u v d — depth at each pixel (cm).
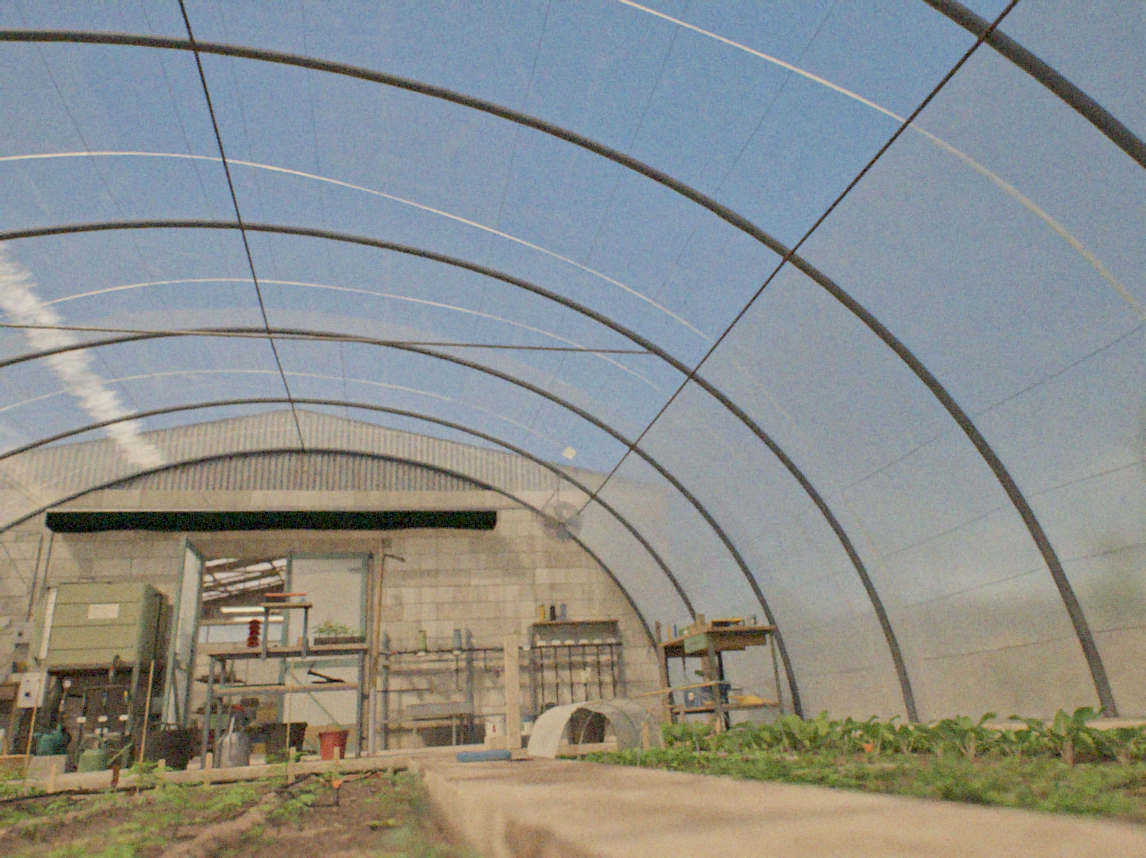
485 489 1040.1
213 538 949.5
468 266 592.5
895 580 544.7
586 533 1002.9
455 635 936.9
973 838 78.2
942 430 460.0
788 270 468.1
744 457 635.1
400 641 952.5
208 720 545.9
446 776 252.7
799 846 78.7
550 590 1009.9
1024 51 307.2
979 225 370.8
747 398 582.4
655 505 811.3
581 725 594.6
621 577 1015.5
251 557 957.0
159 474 964.6
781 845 79.9
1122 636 393.4
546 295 598.2
